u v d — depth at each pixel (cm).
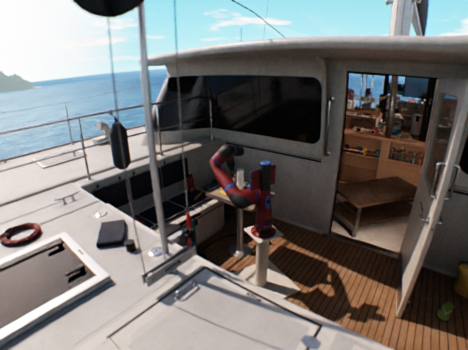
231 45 218.2
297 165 319.0
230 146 221.2
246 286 121.0
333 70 258.4
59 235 150.4
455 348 169.0
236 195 205.1
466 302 204.5
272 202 358.8
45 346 87.6
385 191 325.7
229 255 287.9
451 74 194.0
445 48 127.2
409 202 386.3
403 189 329.5
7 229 154.9
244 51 214.7
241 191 207.7
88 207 193.2
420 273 242.1
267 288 239.0
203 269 133.1
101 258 138.4
